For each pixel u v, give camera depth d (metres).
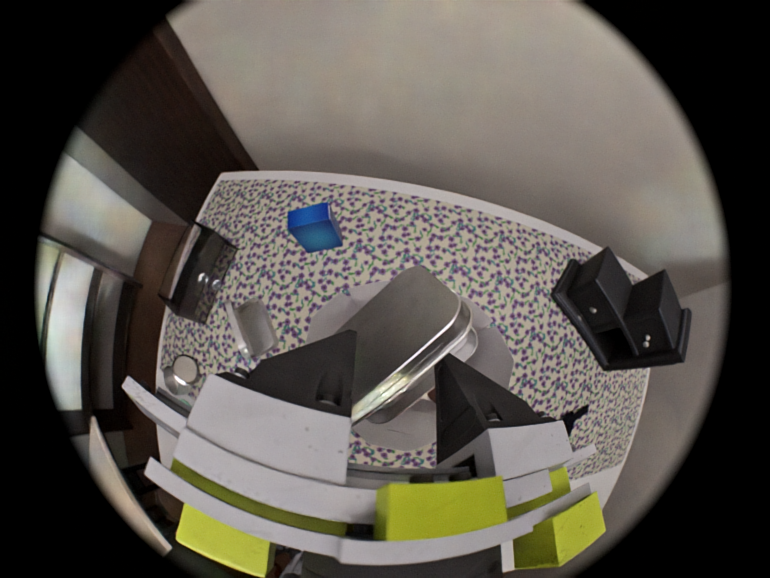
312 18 0.169
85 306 0.710
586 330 0.342
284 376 0.070
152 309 1.214
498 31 0.146
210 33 0.140
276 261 0.430
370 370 0.112
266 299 0.412
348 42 0.226
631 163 0.218
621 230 0.400
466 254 0.412
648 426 0.407
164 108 0.266
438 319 0.107
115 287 1.094
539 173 0.401
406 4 0.139
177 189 0.717
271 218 0.455
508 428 0.065
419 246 0.420
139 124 0.282
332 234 0.380
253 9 0.122
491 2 0.099
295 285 0.415
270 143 0.512
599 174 0.304
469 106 0.316
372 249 0.424
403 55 0.244
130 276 1.256
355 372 0.118
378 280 0.409
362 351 0.125
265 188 0.479
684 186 0.135
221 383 0.054
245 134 0.474
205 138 0.420
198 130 0.384
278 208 0.460
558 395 0.334
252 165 0.592
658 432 0.323
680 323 0.139
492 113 0.312
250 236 0.449
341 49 0.241
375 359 0.115
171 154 0.470
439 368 0.119
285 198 0.466
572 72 0.147
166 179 0.631
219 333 0.401
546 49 0.136
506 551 0.223
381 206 0.445
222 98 0.333
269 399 0.056
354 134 0.457
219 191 0.494
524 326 0.374
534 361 0.357
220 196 0.489
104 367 0.887
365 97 0.351
